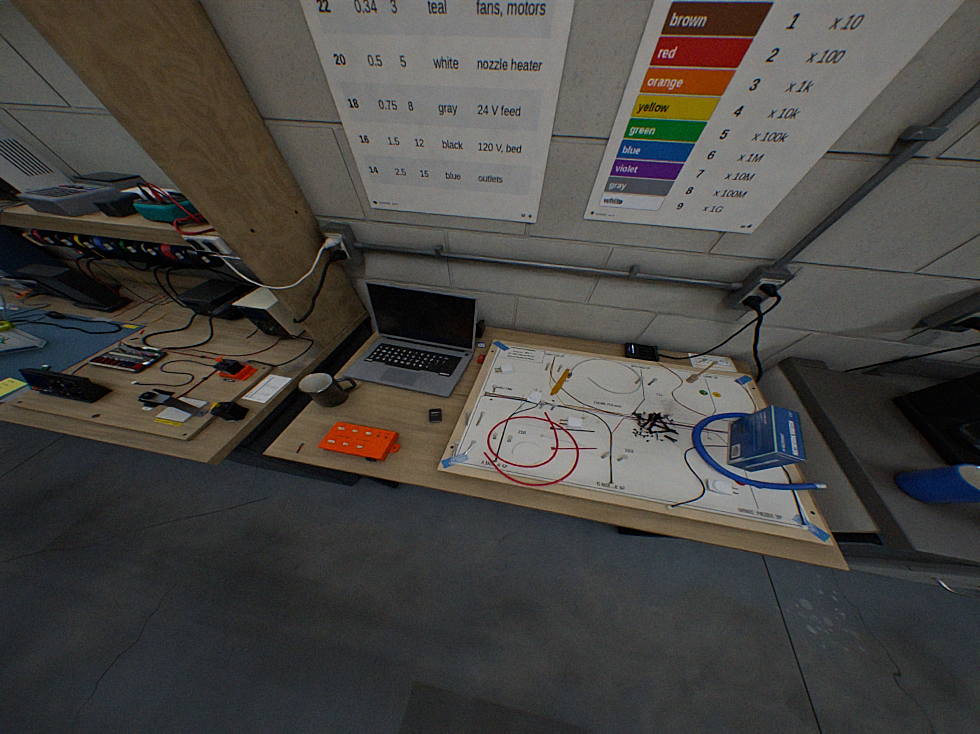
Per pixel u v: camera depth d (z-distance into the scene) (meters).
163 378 0.752
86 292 0.896
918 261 0.554
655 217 0.570
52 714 0.862
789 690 0.936
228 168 0.508
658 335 0.865
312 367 0.833
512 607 1.064
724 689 0.934
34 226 0.616
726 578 1.144
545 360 0.830
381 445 0.616
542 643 0.999
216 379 0.754
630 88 0.420
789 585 1.133
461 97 0.464
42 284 0.889
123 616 1.019
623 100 0.432
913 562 0.844
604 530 1.254
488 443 0.632
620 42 0.385
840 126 0.414
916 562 0.839
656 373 0.805
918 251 0.538
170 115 0.421
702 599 1.095
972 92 0.357
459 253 0.722
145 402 0.674
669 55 0.386
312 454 0.626
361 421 0.689
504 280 0.788
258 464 1.079
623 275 0.680
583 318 0.861
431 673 0.942
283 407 0.793
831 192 0.485
